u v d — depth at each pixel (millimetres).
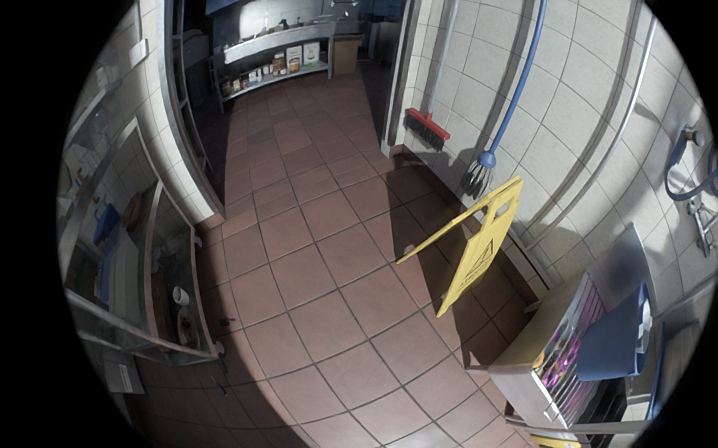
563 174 540
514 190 492
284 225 993
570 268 600
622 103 180
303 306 782
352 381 623
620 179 309
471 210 510
